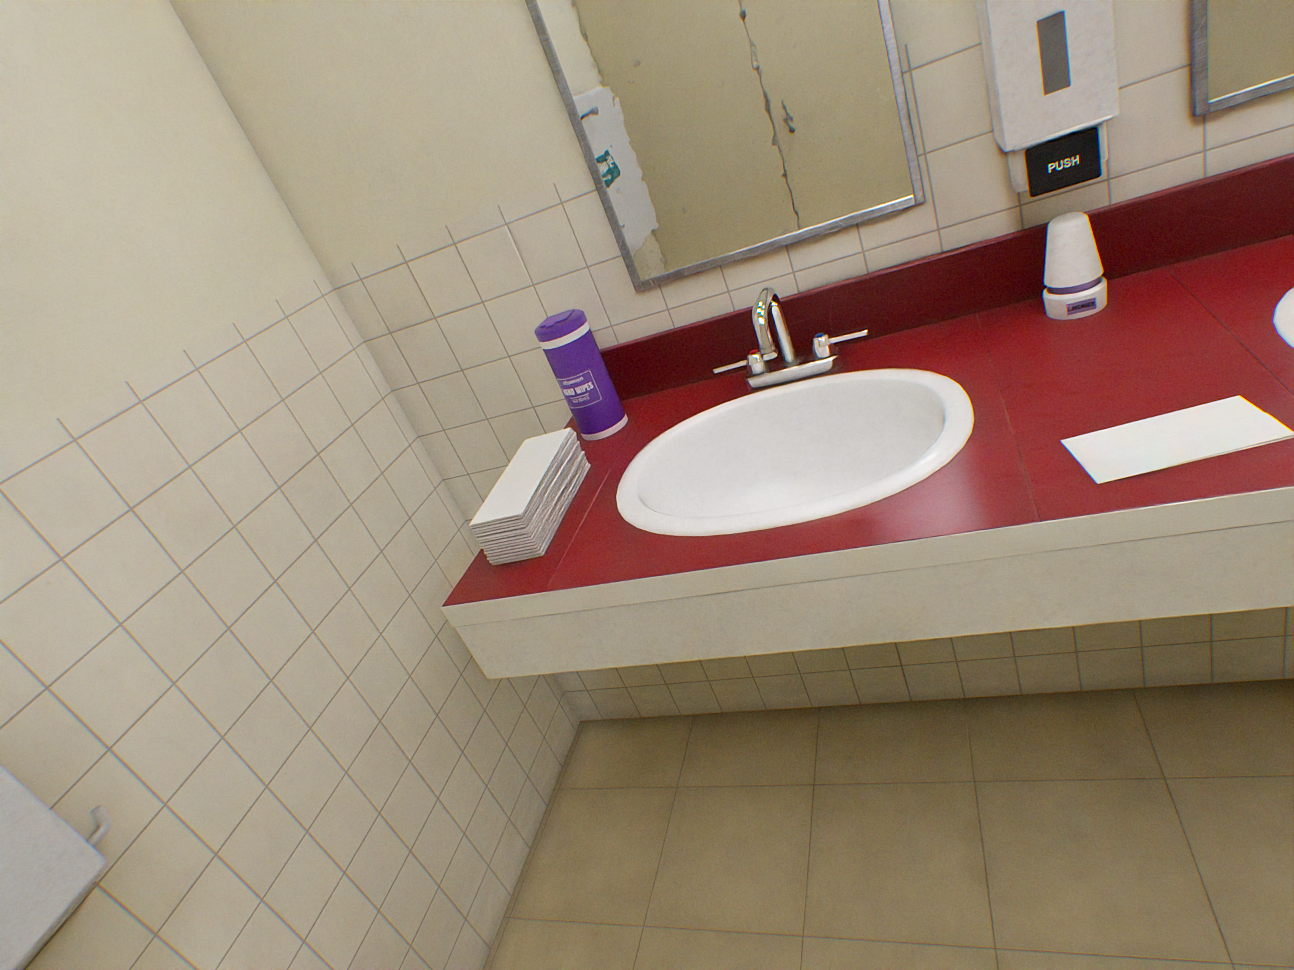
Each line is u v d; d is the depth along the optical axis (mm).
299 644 1208
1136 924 1133
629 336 1314
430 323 1400
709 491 1177
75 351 973
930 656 1542
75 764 892
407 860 1336
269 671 1150
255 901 1066
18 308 921
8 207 930
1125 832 1247
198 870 1002
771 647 870
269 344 1255
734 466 1180
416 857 1356
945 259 1095
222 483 1132
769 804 1538
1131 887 1176
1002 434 837
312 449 1300
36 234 954
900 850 1359
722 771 1651
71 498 938
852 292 1154
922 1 955
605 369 1228
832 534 797
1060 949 1142
